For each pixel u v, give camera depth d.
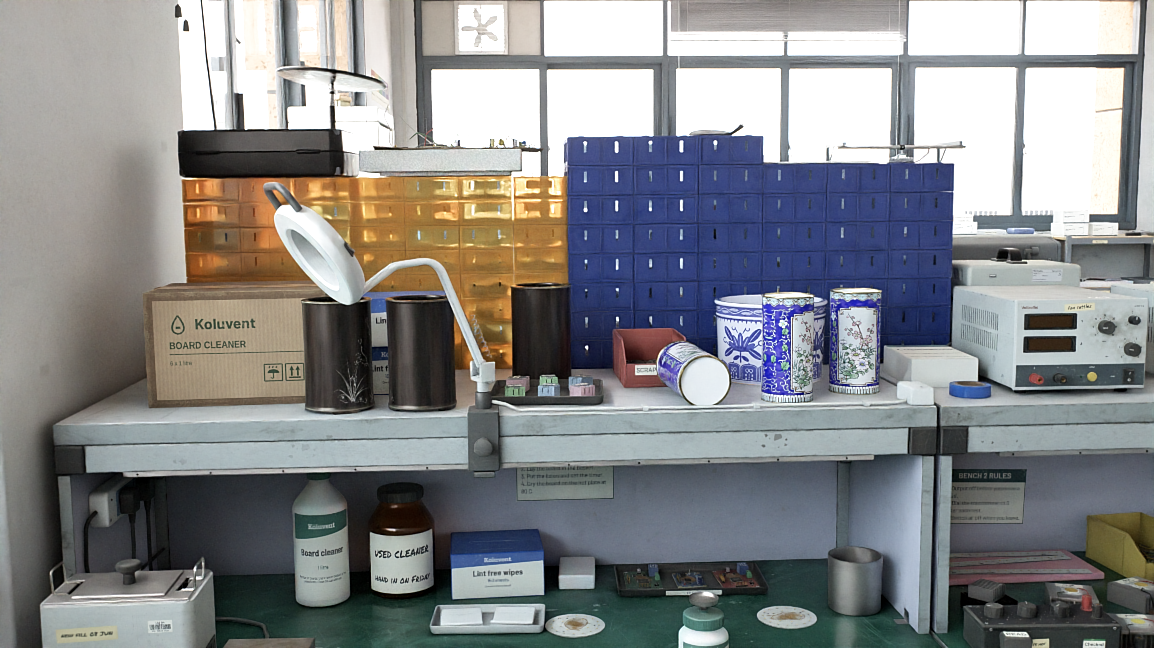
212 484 1.940
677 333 1.907
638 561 1.999
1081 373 1.703
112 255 1.879
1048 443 1.648
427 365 1.613
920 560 1.657
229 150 1.943
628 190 2.004
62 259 1.669
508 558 1.832
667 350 1.748
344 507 1.813
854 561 1.810
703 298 2.034
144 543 1.882
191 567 1.954
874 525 1.866
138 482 1.749
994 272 2.059
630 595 1.832
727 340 1.846
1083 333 1.697
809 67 7.711
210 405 1.682
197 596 1.460
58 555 1.638
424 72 7.529
